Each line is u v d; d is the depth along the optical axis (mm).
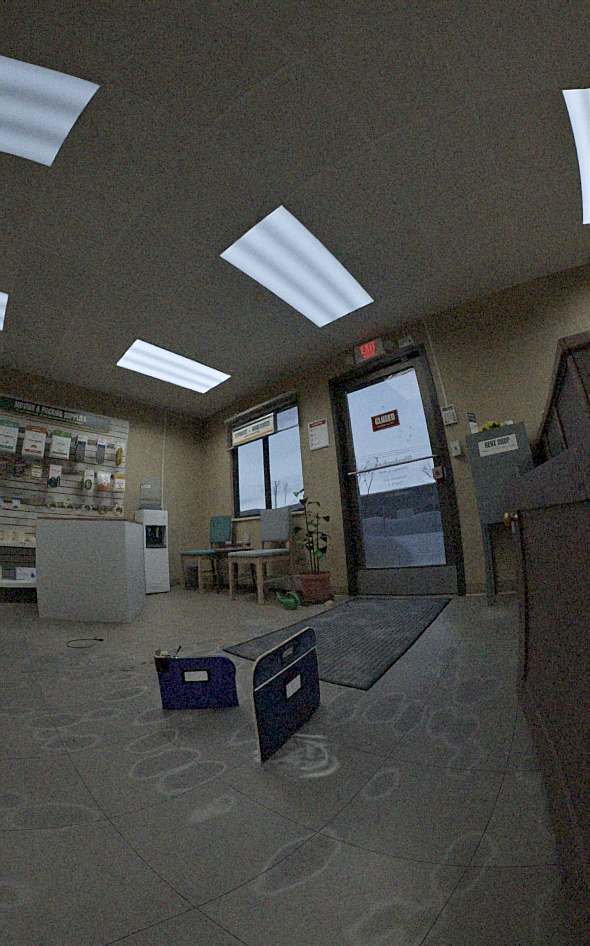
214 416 4451
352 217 1584
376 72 661
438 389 2445
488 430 1861
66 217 1227
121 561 1992
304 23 394
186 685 856
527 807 223
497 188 1228
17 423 2406
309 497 3146
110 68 436
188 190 1300
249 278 2058
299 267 1993
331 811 381
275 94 807
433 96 742
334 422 3074
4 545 2016
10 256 1306
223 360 3138
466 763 448
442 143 1019
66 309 1991
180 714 799
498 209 1382
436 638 1346
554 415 1097
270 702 654
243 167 1211
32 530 2479
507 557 1909
